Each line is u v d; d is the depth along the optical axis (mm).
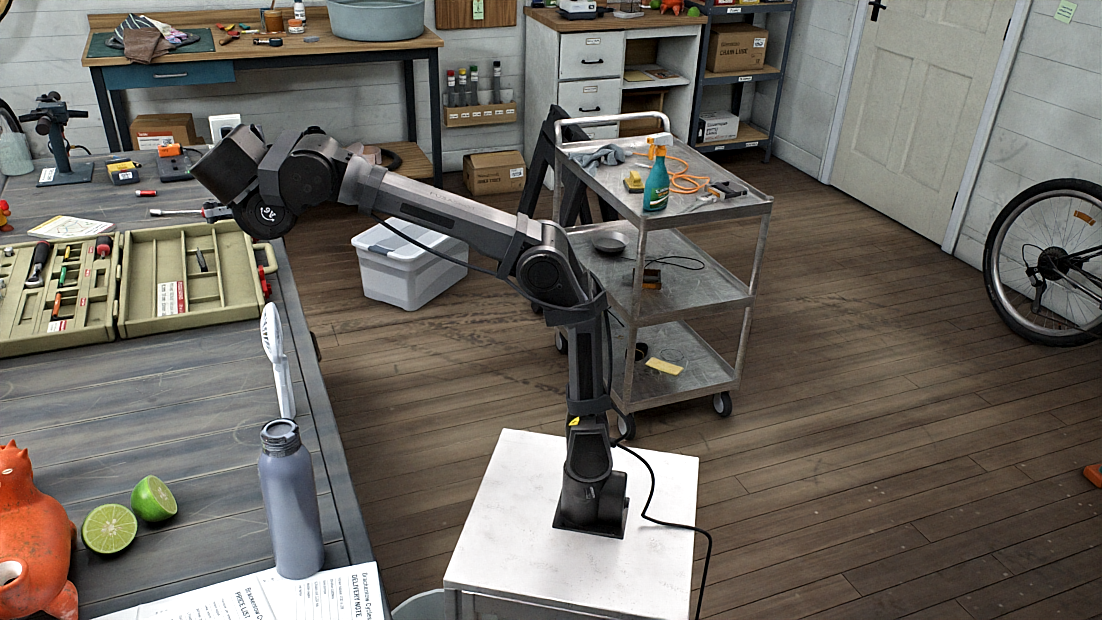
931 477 2642
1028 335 3375
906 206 4306
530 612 1063
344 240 3982
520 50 4623
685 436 2780
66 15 3746
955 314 3558
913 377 3131
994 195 3800
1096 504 2559
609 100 4457
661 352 2943
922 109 4114
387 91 4456
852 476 2633
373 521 2395
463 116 4599
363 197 900
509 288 3625
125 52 3362
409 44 3767
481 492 1200
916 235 4255
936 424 2883
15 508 1029
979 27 3742
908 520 2472
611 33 4274
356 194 900
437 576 2229
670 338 3026
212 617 1036
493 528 1140
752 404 2948
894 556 2346
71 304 1662
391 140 4598
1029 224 3658
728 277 2755
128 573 1093
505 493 1200
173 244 1910
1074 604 2219
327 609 1052
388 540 2334
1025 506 2541
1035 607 2206
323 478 1262
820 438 2795
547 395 2953
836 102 4633
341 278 3653
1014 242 3743
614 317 3142
